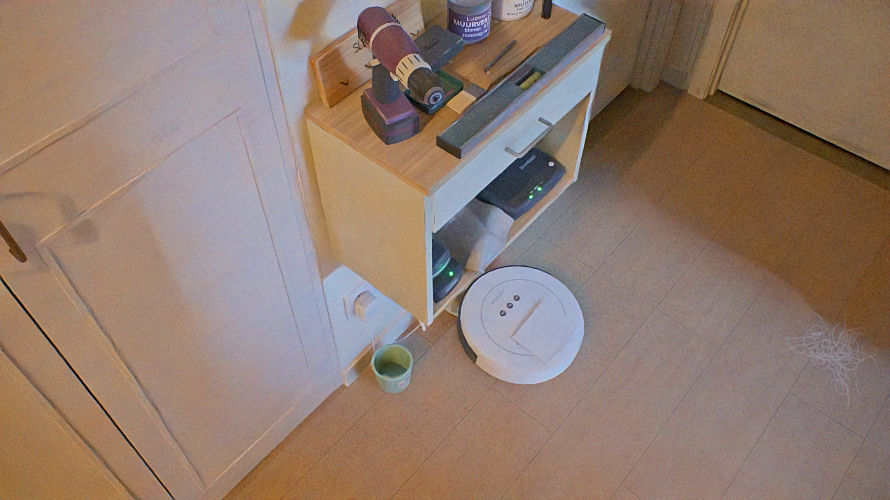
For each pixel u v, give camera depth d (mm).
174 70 1006
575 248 2215
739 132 2508
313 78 1230
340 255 1530
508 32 1375
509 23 1390
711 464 1824
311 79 1227
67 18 854
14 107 861
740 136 2497
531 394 1933
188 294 1272
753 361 1993
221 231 1253
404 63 1035
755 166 2415
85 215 1014
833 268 2176
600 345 2020
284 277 1466
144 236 1123
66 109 913
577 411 1905
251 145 1195
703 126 2524
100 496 1381
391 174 1191
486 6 1302
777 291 2127
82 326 1122
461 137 1184
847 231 2257
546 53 1307
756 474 1810
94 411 1243
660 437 1865
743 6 2336
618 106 2577
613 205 2315
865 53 2216
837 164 2420
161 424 1405
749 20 2388
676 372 1972
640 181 2375
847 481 1802
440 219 1244
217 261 1286
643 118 2547
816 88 2381
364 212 1337
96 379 1206
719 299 2110
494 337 1934
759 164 2421
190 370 1392
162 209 1122
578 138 1588
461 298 2079
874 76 2240
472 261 1509
